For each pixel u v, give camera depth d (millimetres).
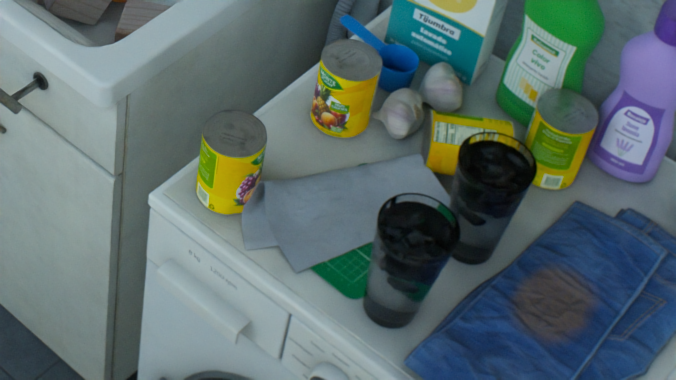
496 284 1376
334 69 1522
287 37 1921
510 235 1451
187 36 1685
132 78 1633
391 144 1565
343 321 1360
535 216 1473
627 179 1507
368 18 1943
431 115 1504
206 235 1458
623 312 1342
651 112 1441
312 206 1475
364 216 1468
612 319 1333
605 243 1414
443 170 1494
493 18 1580
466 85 1646
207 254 1470
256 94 1940
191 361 1629
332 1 1978
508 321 1333
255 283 1420
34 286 2100
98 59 1638
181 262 1522
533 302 1352
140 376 1760
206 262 1479
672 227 1456
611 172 1514
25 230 2025
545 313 1340
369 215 1470
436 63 1664
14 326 2358
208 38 1736
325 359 1386
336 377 1364
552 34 1483
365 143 1566
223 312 1473
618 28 1649
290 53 1958
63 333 2101
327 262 1419
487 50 1632
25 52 1704
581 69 1504
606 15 1655
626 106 1460
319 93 1556
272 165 1538
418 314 1366
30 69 1773
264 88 1951
